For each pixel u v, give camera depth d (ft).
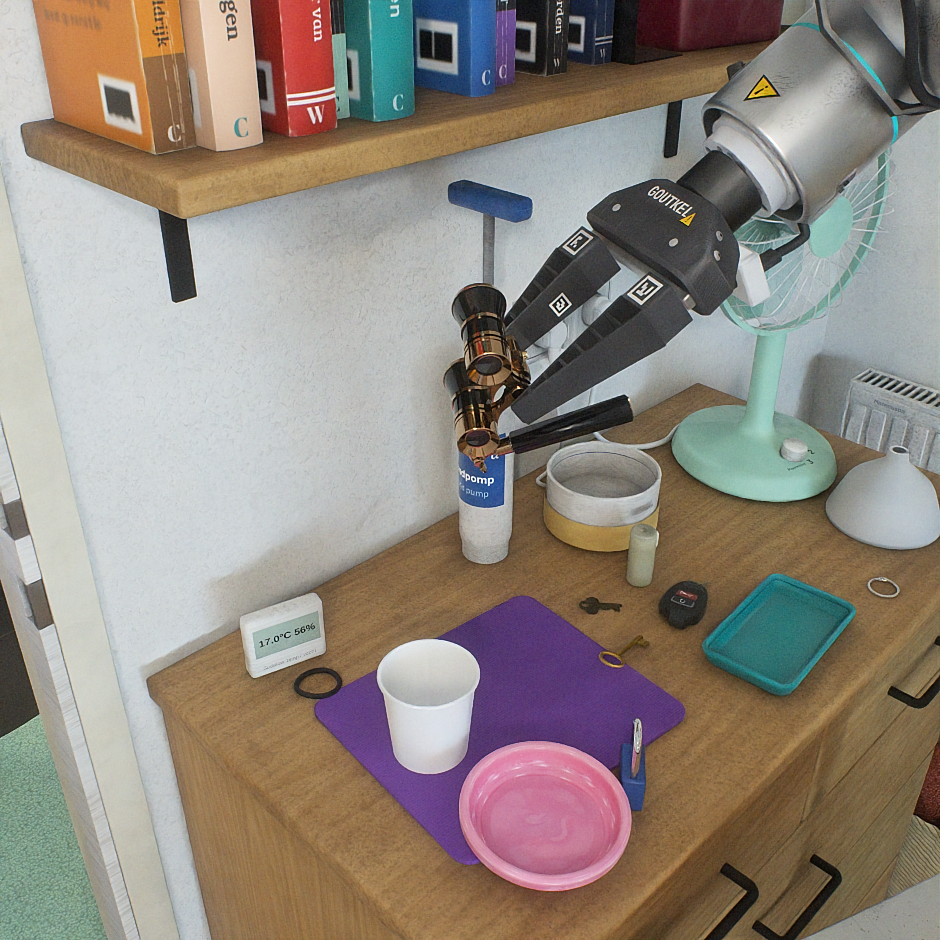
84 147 2.005
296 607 2.903
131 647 2.939
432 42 2.438
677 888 2.577
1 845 5.749
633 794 2.509
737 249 2.055
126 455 2.691
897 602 3.257
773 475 3.726
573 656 3.013
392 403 3.339
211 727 2.777
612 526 3.422
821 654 2.961
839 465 3.990
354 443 3.282
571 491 3.405
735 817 2.591
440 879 2.367
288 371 2.979
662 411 4.369
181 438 2.797
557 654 3.020
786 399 5.502
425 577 3.360
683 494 3.803
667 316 1.996
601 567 3.412
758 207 2.102
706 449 3.876
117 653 2.910
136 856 3.207
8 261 2.243
